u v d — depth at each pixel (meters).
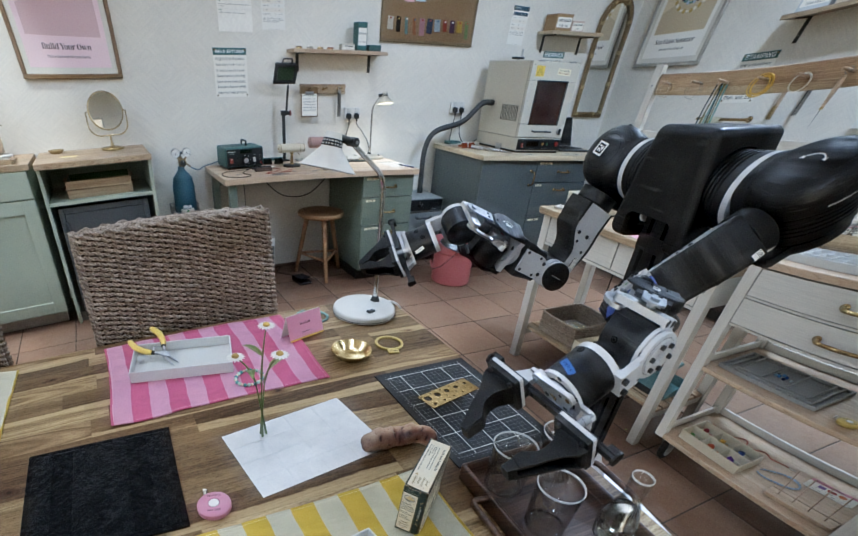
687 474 1.873
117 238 1.020
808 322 1.338
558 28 3.182
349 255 3.377
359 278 3.420
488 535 0.676
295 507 0.712
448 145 3.368
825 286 1.290
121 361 1.032
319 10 2.697
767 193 0.539
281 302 3.073
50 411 0.892
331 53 2.785
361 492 0.736
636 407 2.244
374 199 3.023
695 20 3.191
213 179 2.993
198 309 1.179
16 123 2.472
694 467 1.907
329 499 0.725
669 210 0.660
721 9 3.064
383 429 0.791
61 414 0.884
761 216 0.545
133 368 0.988
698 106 3.277
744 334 1.836
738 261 0.555
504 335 2.785
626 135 0.733
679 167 0.635
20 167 2.265
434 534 0.676
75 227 2.542
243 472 0.770
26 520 0.675
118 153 2.476
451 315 2.973
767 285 1.403
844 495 1.588
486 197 3.271
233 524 0.687
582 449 0.406
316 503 0.719
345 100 3.074
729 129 0.589
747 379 1.569
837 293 1.273
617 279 3.654
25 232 2.456
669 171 0.650
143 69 2.550
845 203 0.520
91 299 1.046
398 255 0.851
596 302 3.253
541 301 3.213
